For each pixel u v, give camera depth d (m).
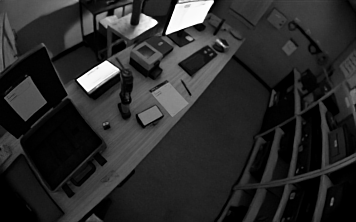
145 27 1.497
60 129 0.506
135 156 0.627
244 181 1.463
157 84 0.918
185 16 1.043
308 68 2.101
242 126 2.119
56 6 1.141
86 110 0.659
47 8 1.046
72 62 1.721
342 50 1.504
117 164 0.572
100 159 0.494
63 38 1.538
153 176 1.328
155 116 0.761
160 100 0.859
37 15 0.975
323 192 0.458
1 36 0.421
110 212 0.927
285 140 1.440
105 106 0.715
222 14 2.735
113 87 0.796
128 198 1.093
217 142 1.824
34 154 0.373
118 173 0.548
